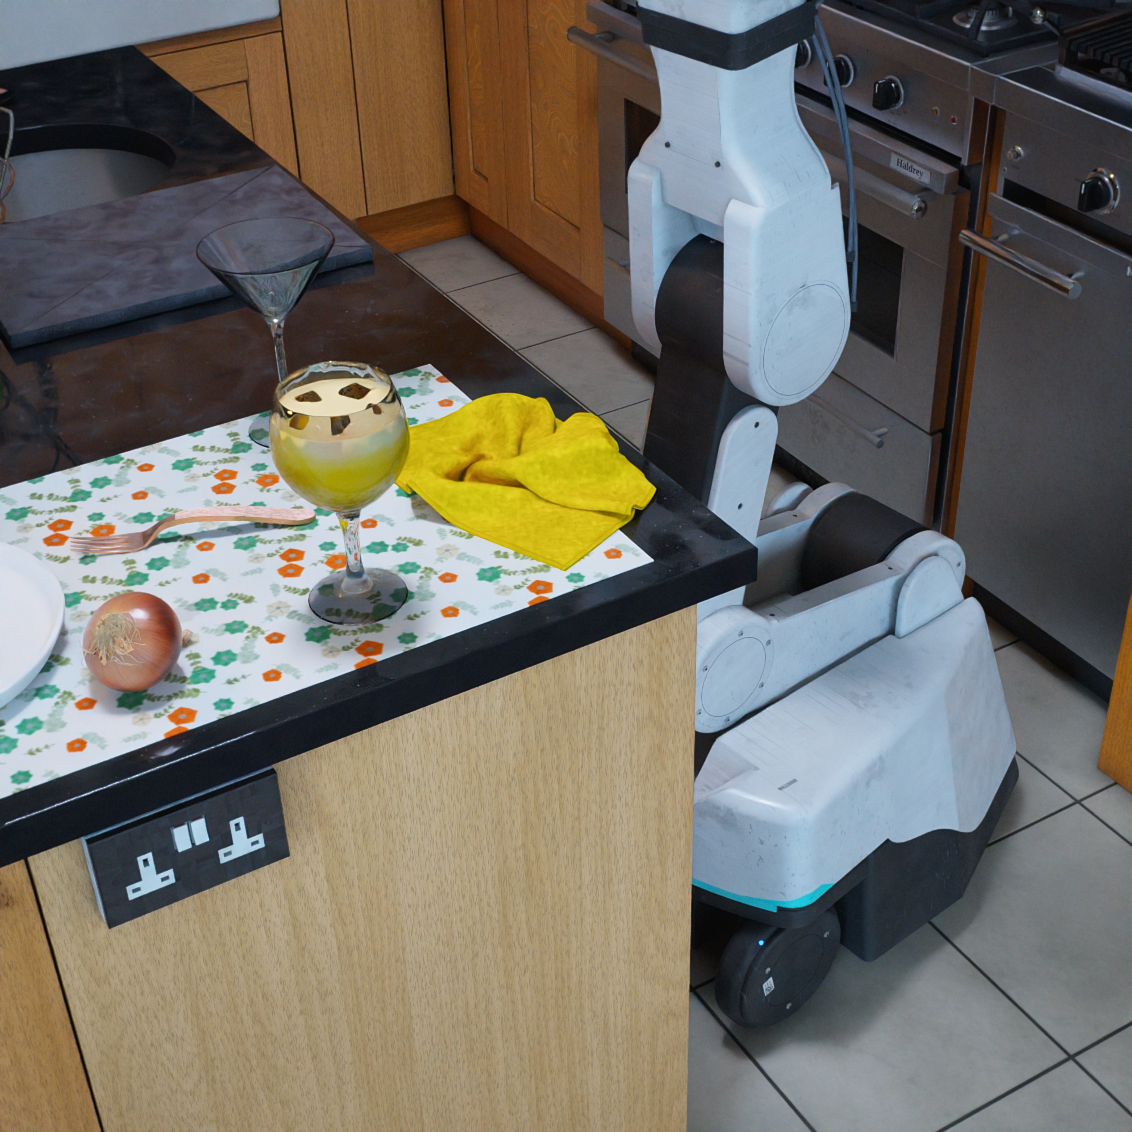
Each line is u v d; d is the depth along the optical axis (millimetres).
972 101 2418
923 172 2498
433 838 1454
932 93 2494
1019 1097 2071
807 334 1849
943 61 2424
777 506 2315
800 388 1882
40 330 1763
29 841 1196
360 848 1416
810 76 2729
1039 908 2322
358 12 3695
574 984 1653
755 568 1443
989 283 2514
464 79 3806
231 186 2058
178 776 1236
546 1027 1663
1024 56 2404
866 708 2084
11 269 1882
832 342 1884
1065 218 2411
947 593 2225
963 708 2196
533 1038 1661
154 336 1778
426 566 1419
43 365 1732
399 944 1497
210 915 1366
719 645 1989
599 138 3330
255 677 1304
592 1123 1783
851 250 1836
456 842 1471
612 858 1589
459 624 1352
